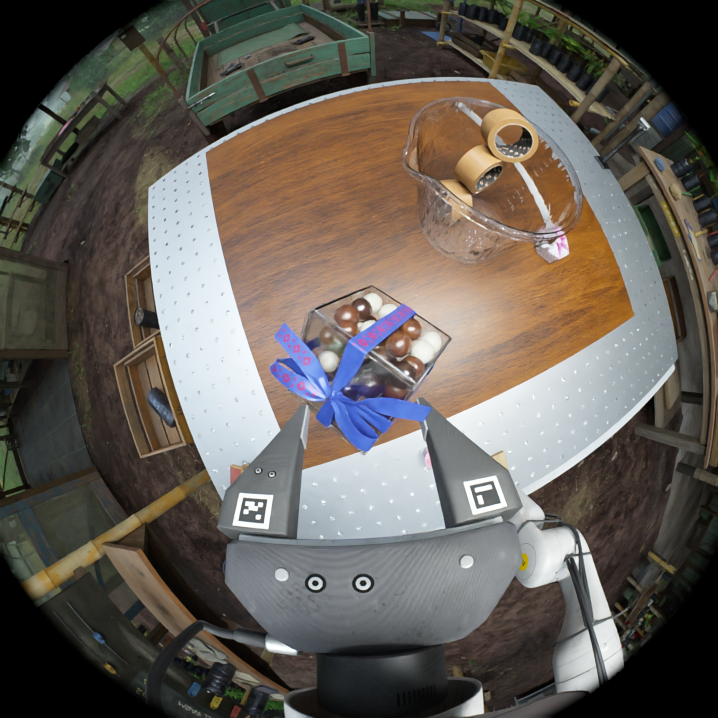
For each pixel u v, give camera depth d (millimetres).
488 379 546
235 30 663
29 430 1594
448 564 79
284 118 576
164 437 999
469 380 549
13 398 1293
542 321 537
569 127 513
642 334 509
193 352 589
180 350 591
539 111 521
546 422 536
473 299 548
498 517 100
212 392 585
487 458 125
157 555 638
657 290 498
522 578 237
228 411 582
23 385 1349
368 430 158
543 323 537
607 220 515
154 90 1456
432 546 86
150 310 1065
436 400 553
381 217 560
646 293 505
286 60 599
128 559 407
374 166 560
